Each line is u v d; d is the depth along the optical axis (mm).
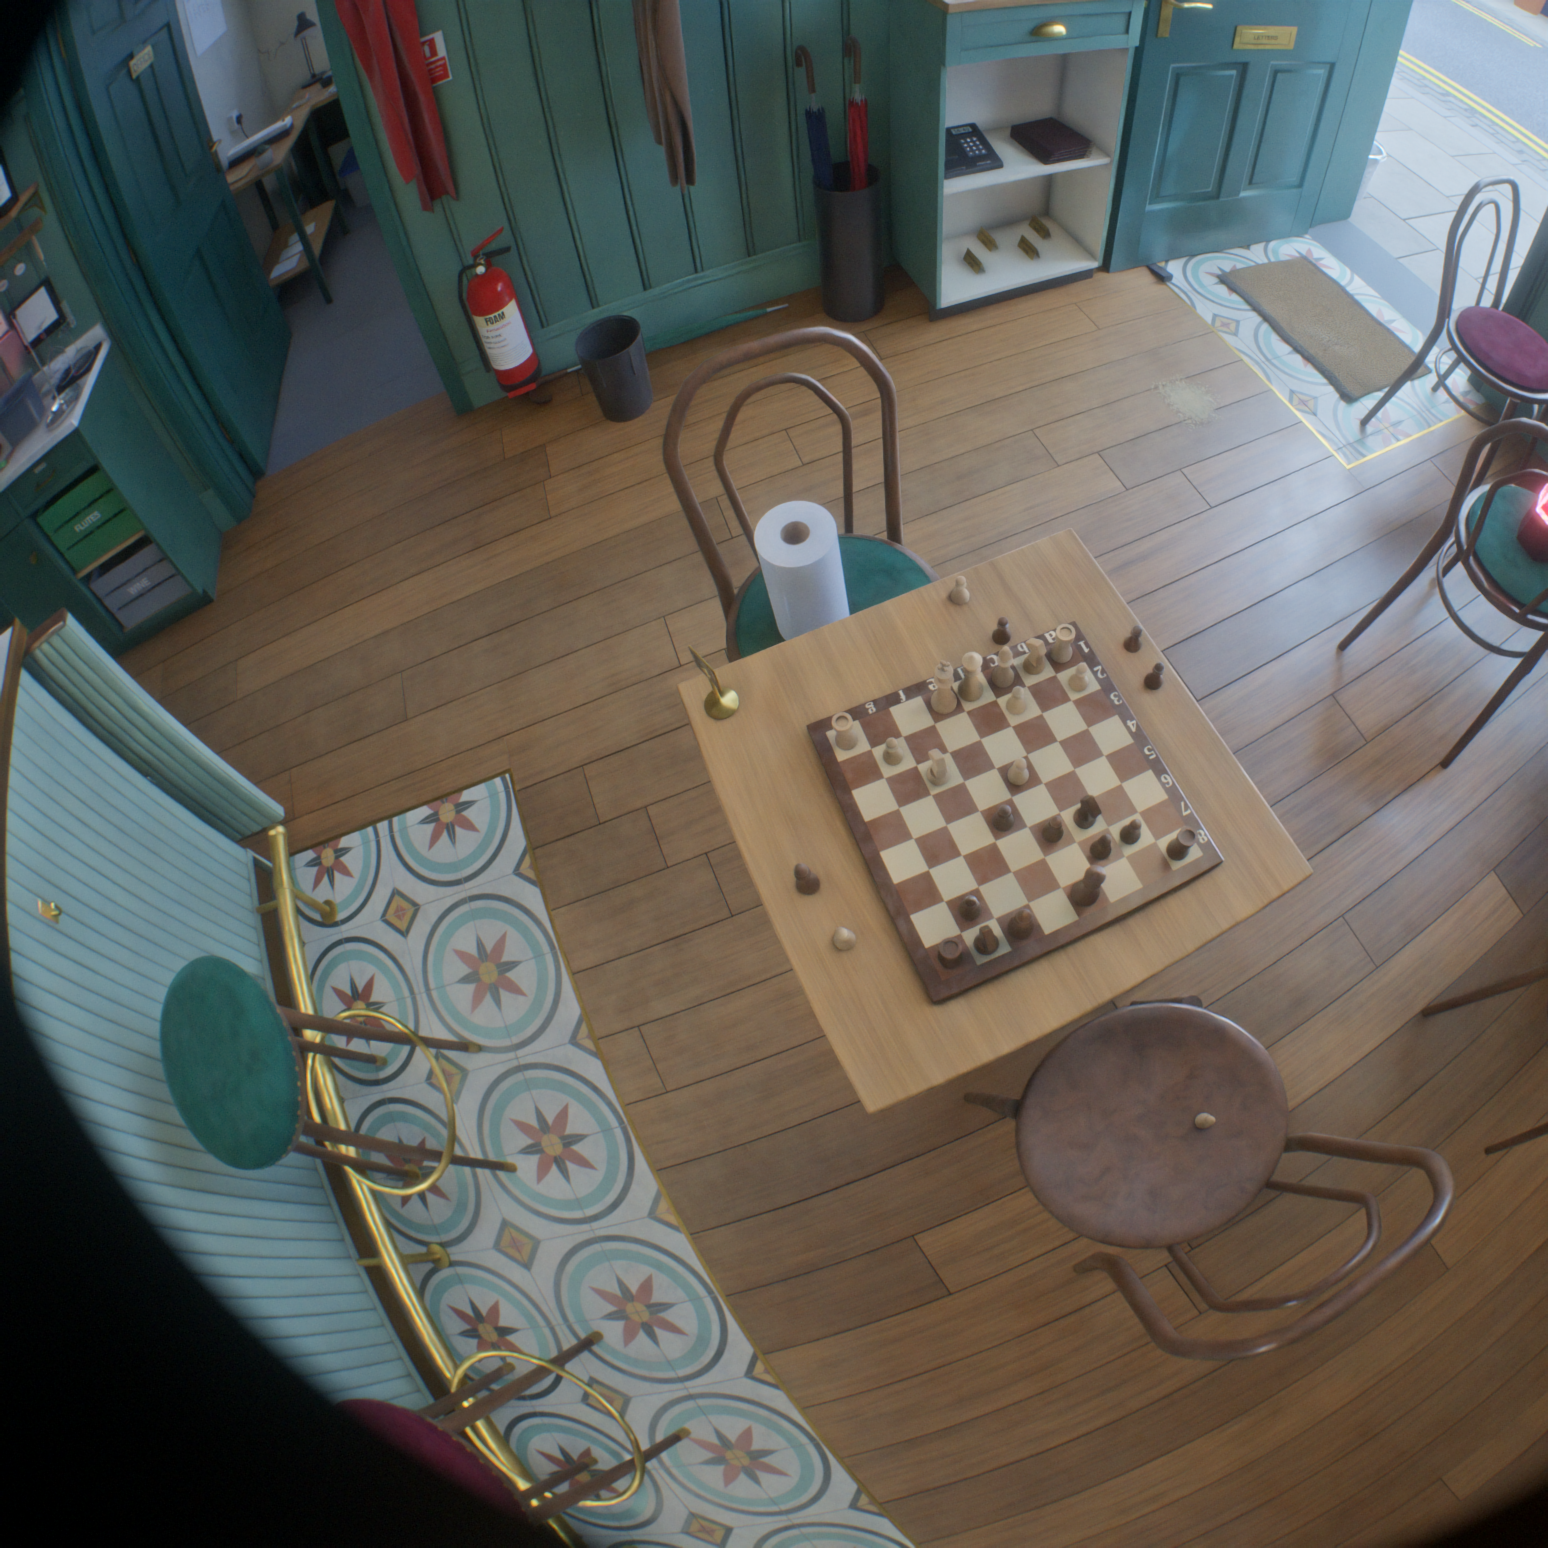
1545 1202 1168
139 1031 651
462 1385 675
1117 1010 1127
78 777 781
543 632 1953
